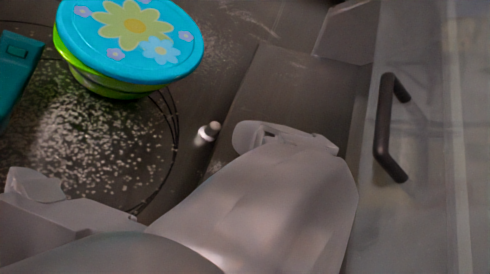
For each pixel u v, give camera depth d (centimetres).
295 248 11.1
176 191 46.8
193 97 54.6
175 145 49.8
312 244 11.7
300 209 11.7
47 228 13.4
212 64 59.0
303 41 70.2
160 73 44.1
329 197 13.0
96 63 41.7
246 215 11.4
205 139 51.7
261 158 14.2
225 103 56.3
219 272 9.0
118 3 46.7
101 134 46.6
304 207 11.8
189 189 47.6
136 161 46.7
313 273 12.0
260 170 13.2
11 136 42.5
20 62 42.0
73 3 44.1
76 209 14.4
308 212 11.9
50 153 43.2
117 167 45.4
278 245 10.8
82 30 42.8
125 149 46.9
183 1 63.1
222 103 56.1
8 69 41.1
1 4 49.9
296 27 71.4
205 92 55.9
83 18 43.6
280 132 21.1
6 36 41.1
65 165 43.2
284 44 67.7
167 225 11.2
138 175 46.0
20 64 42.0
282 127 22.3
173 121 51.4
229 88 58.0
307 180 12.9
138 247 8.9
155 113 50.9
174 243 9.4
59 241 13.2
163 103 52.2
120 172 45.3
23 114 44.2
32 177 17.1
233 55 61.6
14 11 50.1
